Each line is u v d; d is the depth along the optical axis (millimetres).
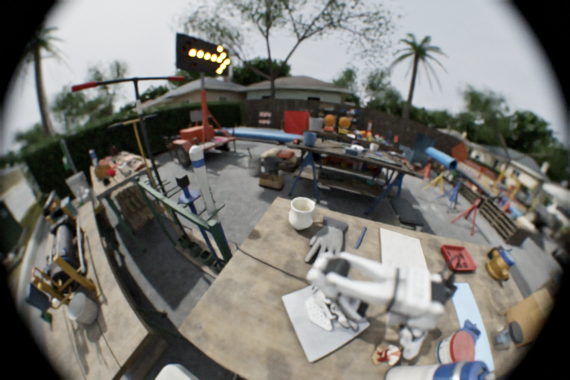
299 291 314
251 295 308
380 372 122
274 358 179
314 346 195
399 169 1311
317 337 213
